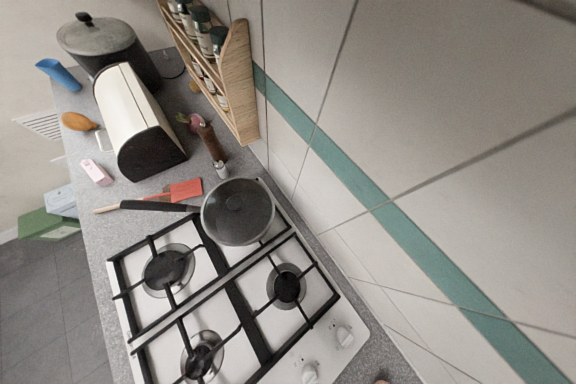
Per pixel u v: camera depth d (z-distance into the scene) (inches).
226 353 14.57
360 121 6.77
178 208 14.48
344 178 9.65
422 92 4.62
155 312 15.34
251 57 11.47
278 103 11.58
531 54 3.02
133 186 20.74
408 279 9.48
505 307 5.73
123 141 16.98
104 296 15.68
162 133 17.96
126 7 28.03
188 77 31.24
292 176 16.84
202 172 22.56
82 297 42.45
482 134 4.06
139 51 23.75
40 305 41.00
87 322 40.44
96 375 36.74
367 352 15.72
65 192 42.49
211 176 22.42
